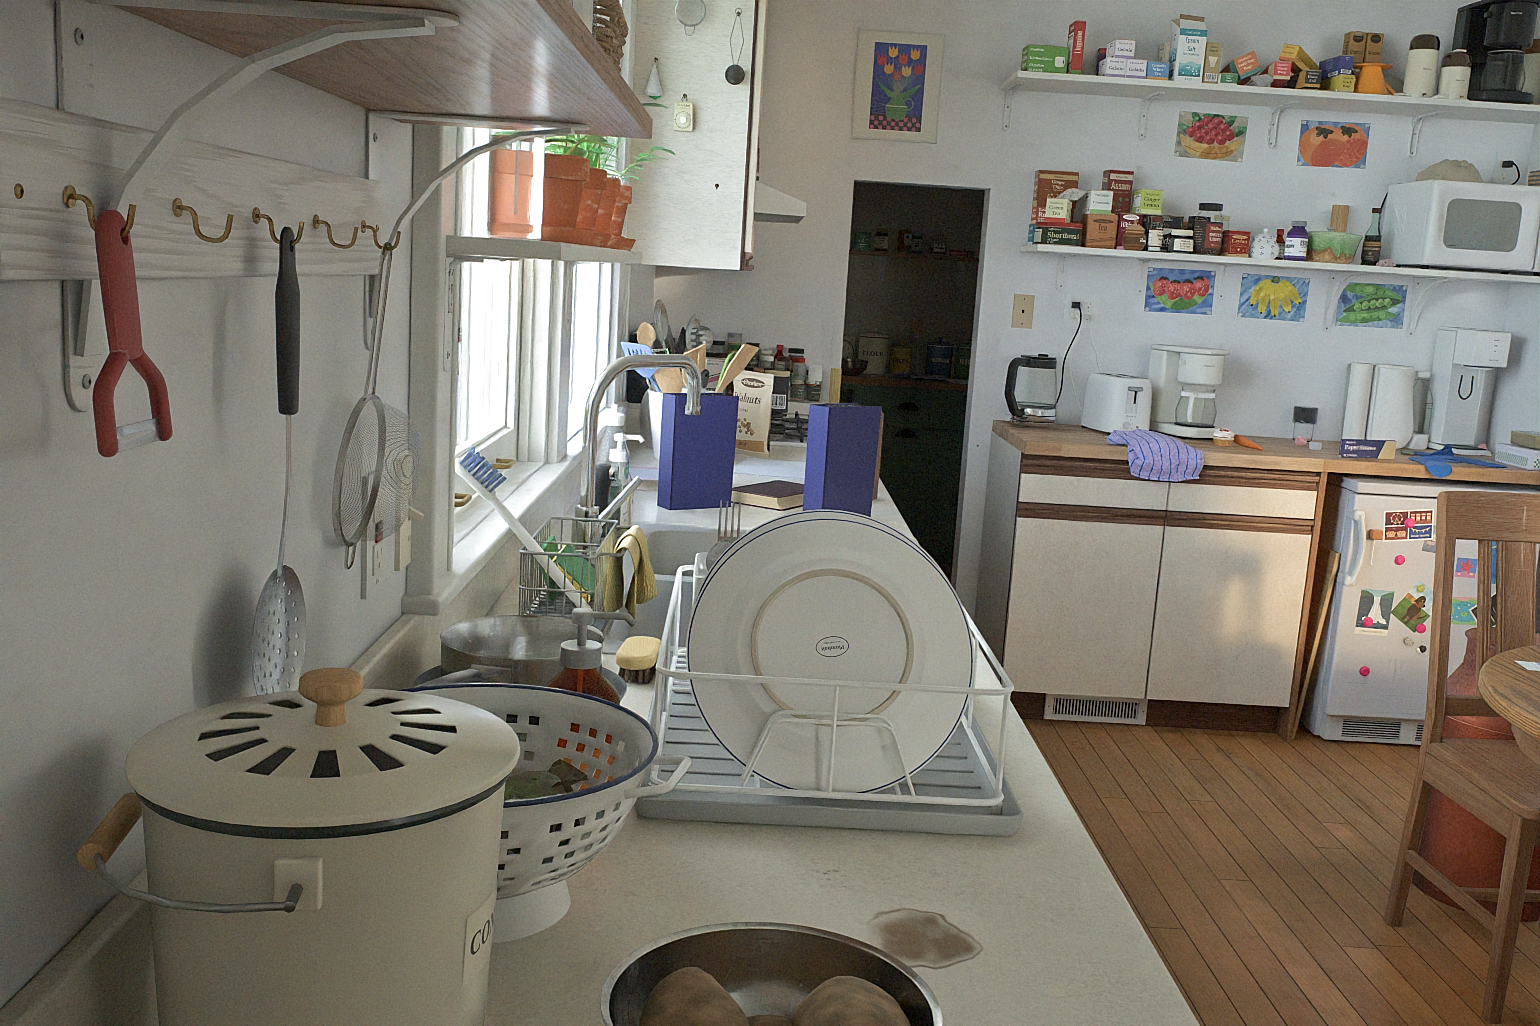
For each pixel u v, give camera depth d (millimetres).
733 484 3028
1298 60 4374
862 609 1260
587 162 1632
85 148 676
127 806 743
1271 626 4350
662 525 2488
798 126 4639
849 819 1182
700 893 1052
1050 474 4257
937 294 6957
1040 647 4354
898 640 1251
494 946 952
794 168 4663
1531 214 4368
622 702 1492
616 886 1054
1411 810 3073
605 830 951
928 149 4657
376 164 1230
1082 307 4748
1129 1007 924
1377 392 4712
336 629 1204
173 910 677
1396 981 2888
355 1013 680
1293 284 4745
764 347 4766
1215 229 4429
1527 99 4383
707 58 3370
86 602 739
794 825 1186
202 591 898
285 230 903
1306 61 4424
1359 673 4355
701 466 2681
